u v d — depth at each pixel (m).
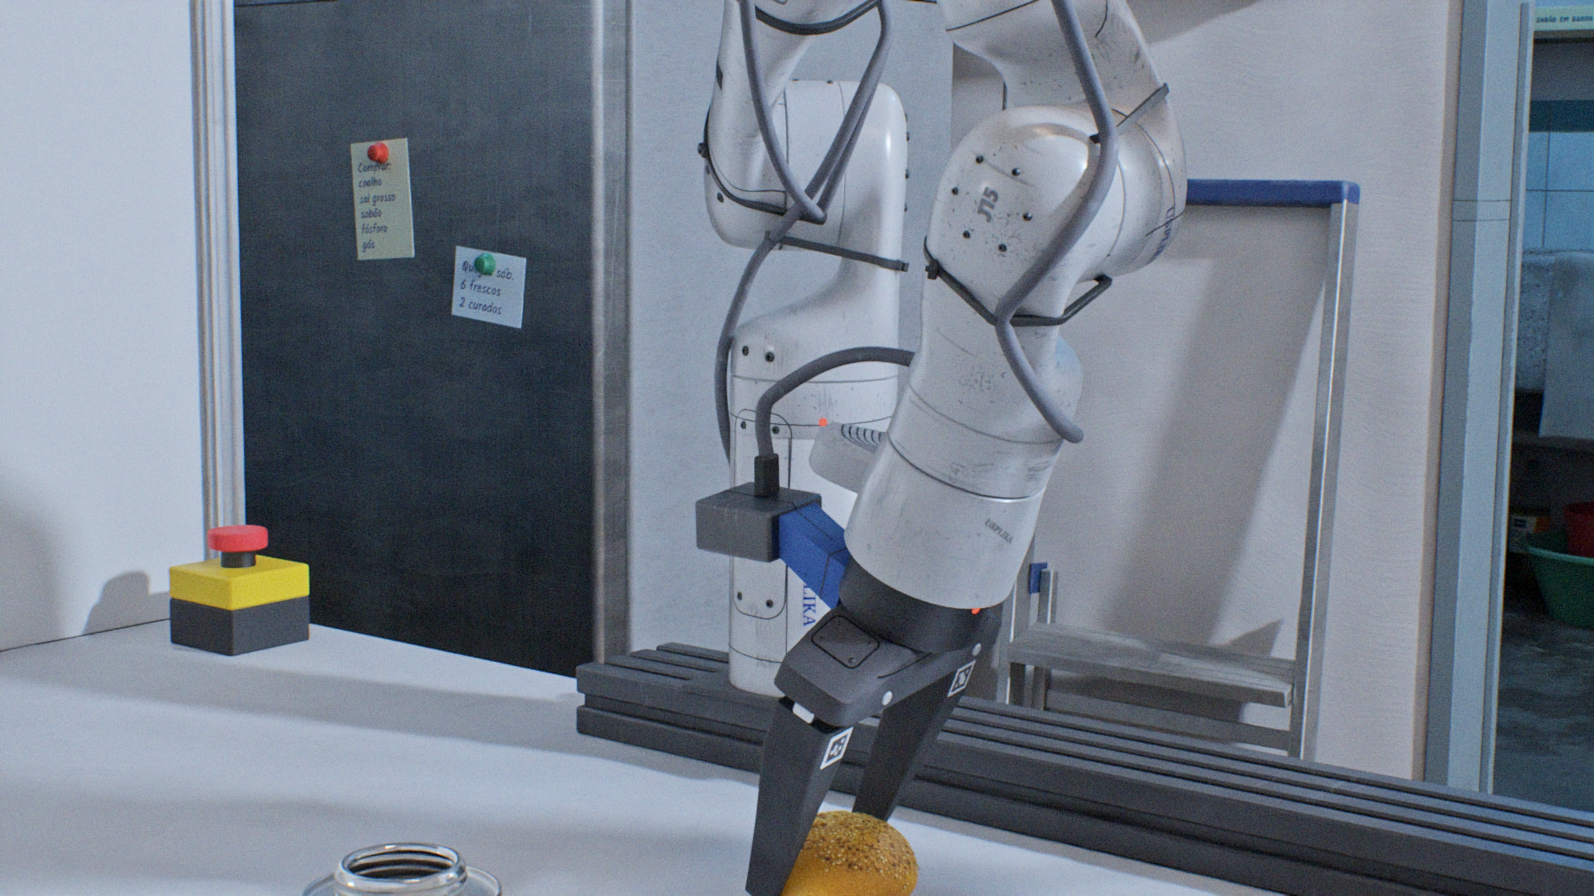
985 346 0.815
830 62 2.480
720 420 1.172
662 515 2.302
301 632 1.466
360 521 2.422
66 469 1.460
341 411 2.424
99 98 1.455
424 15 2.283
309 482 2.470
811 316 1.120
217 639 1.428
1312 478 2.467
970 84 2.781
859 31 2.521
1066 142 0.777
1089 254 0.788
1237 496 2.610
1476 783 2.559
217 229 1.519
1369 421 2.499
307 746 1.205
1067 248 0.771
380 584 2.412
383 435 2.385
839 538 0.927
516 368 2.258
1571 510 5.182
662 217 2.260
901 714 0.971
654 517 2.292
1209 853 0.993
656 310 2.265
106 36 1.456
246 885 0.971
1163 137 0.821
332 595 2.464
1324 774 1.031
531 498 2.265
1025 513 0.860
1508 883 0.907
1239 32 2.549
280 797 1.107
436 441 2.337
